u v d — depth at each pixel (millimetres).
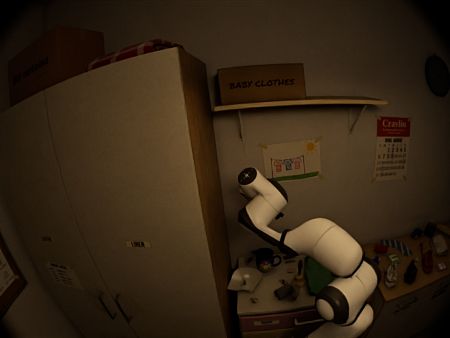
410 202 1268
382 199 1275
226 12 981
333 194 1285
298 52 1032
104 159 679
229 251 1432
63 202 750
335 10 919
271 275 1261
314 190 1284
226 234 1347
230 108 919
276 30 1000
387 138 1139
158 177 688
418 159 1161
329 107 1118
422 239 1239
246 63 1074
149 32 1033
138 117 628
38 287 948
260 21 989
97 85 598
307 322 996
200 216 724
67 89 603
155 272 825
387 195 1263
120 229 766
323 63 1039
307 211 1332
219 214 1121
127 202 725
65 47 695
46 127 651
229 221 1383
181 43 1053
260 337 1110
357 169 1222
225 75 903
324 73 1057
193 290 845
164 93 602
